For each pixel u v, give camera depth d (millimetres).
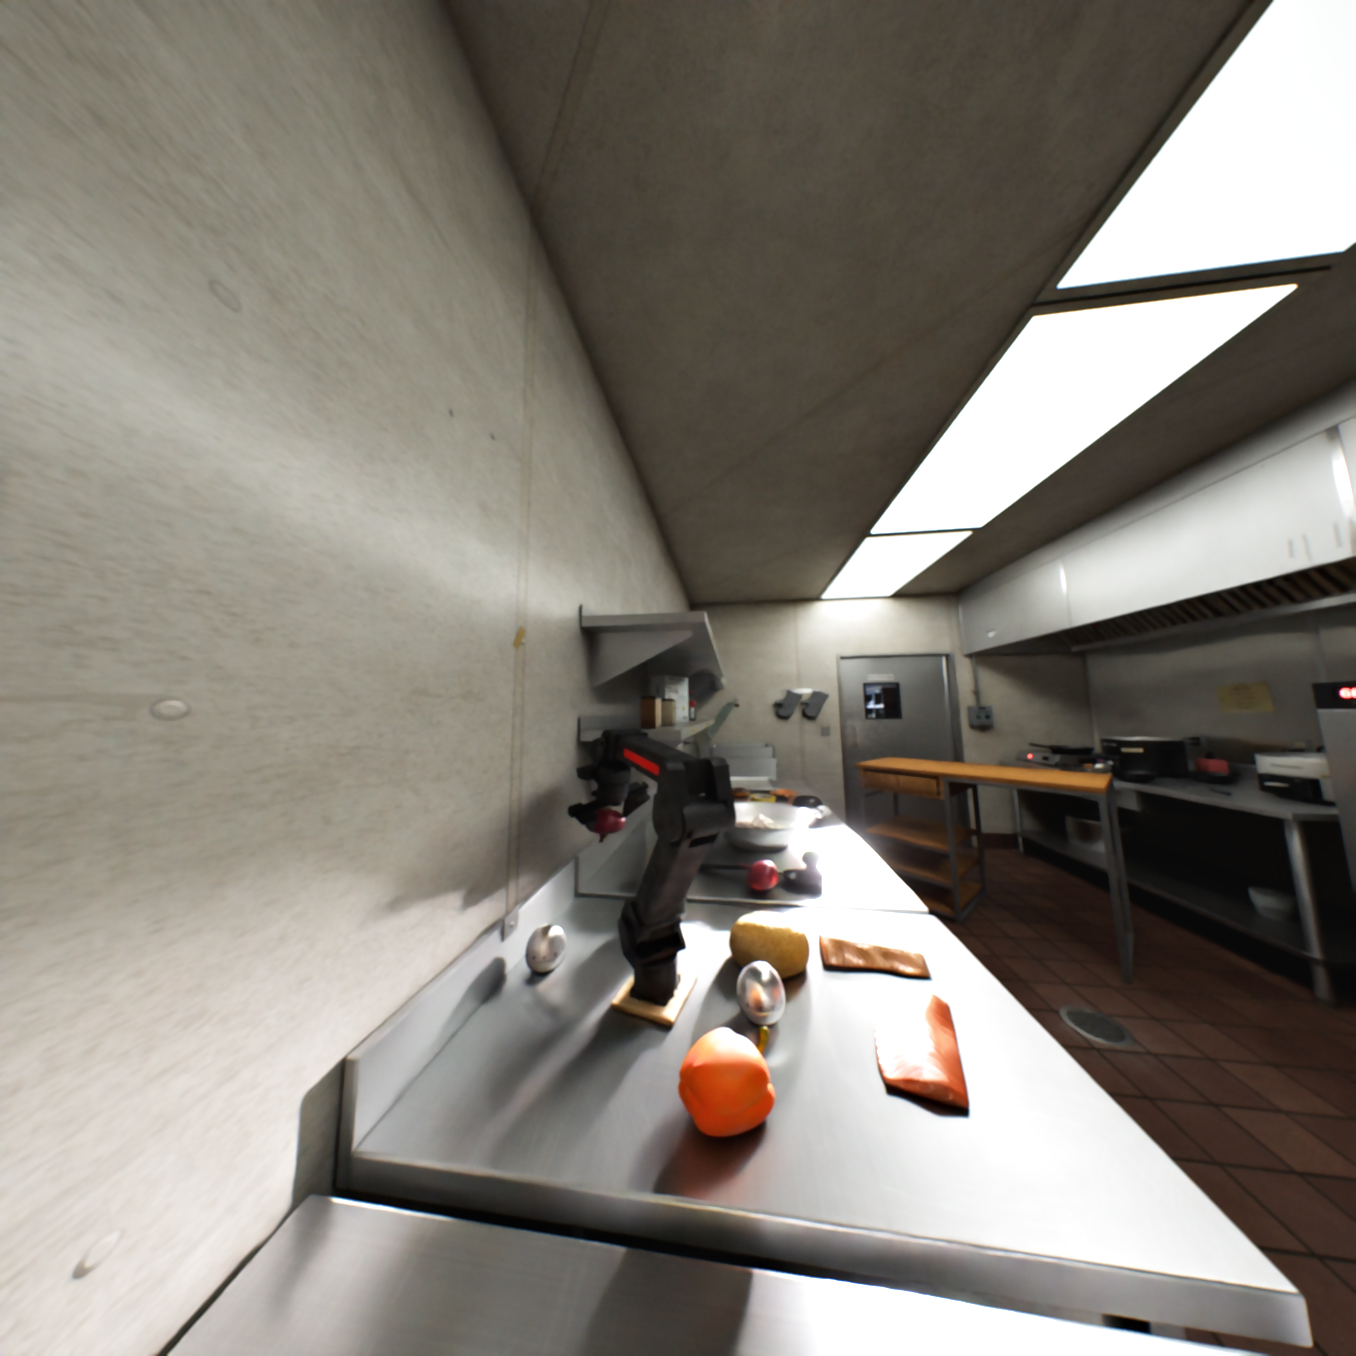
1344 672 1738
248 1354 233
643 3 529
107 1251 220
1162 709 2483
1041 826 2941
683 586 2945
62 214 215
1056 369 1096
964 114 630
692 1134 353
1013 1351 232
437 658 478
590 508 1021
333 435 360
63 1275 206
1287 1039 1236
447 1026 456
